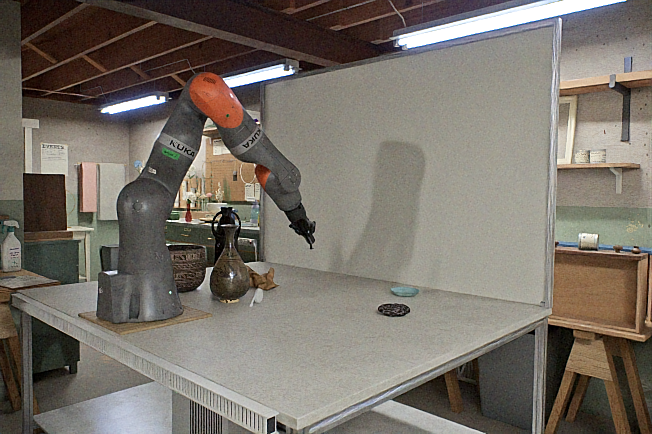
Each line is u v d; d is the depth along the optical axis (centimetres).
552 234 187.2
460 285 215.3
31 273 268.5
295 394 106.6
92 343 151.4
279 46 293.2
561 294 241.5
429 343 143.4
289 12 294.6
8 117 281.0
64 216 334.0
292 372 119.5
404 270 234.6
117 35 345.2
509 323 166.2
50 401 285.3
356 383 113.1
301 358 129.5
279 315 173.4
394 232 237.9
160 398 235.1
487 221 206.4
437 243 222.4
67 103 588.3
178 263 203.7
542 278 191.9
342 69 257.4
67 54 407.0
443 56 218.1
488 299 202.9
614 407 222.1
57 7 309.8
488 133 205.1
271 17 295.8
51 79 545.8
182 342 141.8
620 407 221.4
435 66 220.9
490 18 245.2
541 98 190.5
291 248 286.6
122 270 162.1
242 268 191.4
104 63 454.4
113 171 629.8
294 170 182.9
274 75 365.8
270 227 298.5
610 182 266.7
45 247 312.8
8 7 279.0
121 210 158.1
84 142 603.6
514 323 166.2
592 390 275.3
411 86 229.5
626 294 223.1
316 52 323.2
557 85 184.9
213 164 511.2
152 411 221.3
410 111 230.2
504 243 201.7
